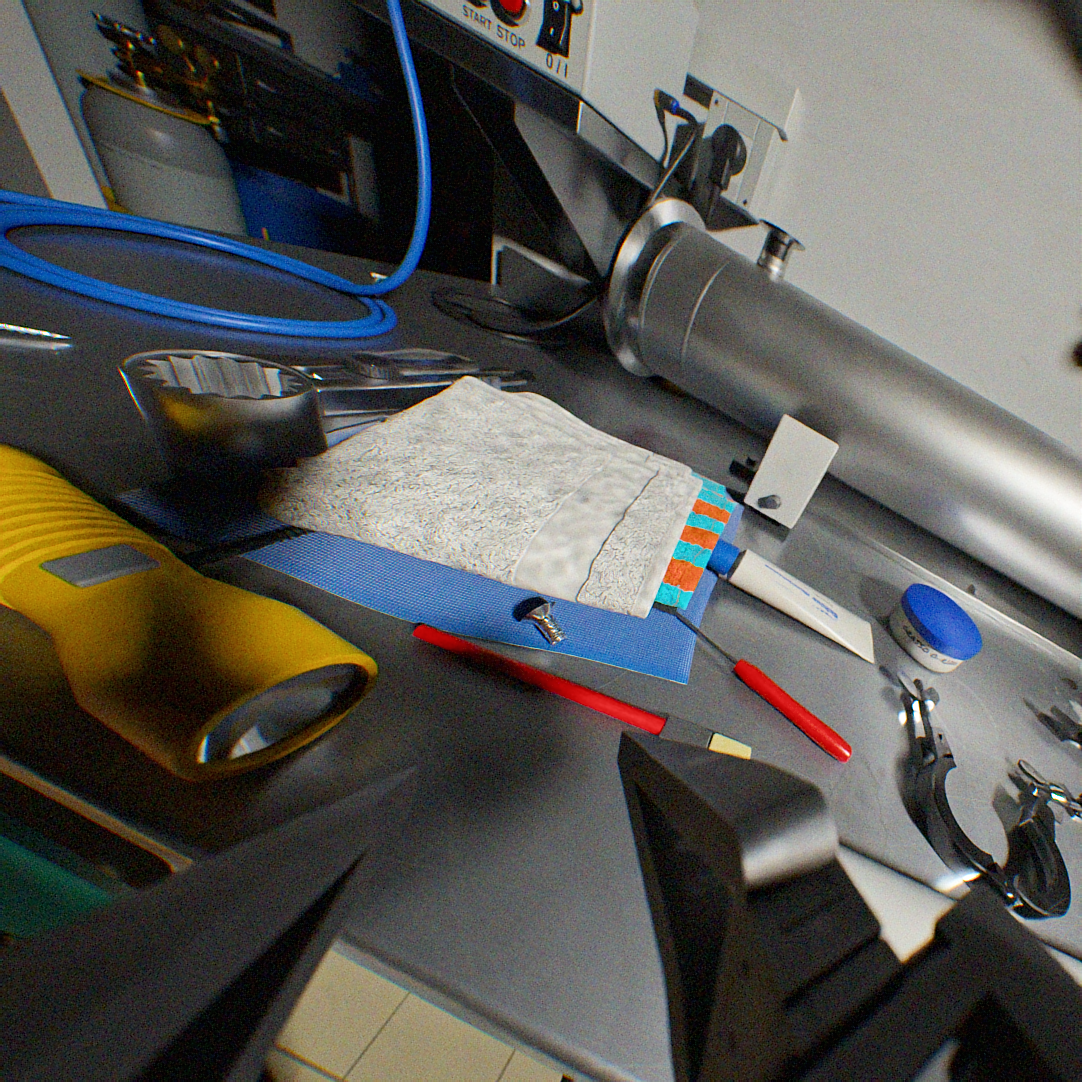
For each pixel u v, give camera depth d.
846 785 0.200
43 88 0.691
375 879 0.110
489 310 0.463
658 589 0.212
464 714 0.149
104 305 0.221
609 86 0.345
